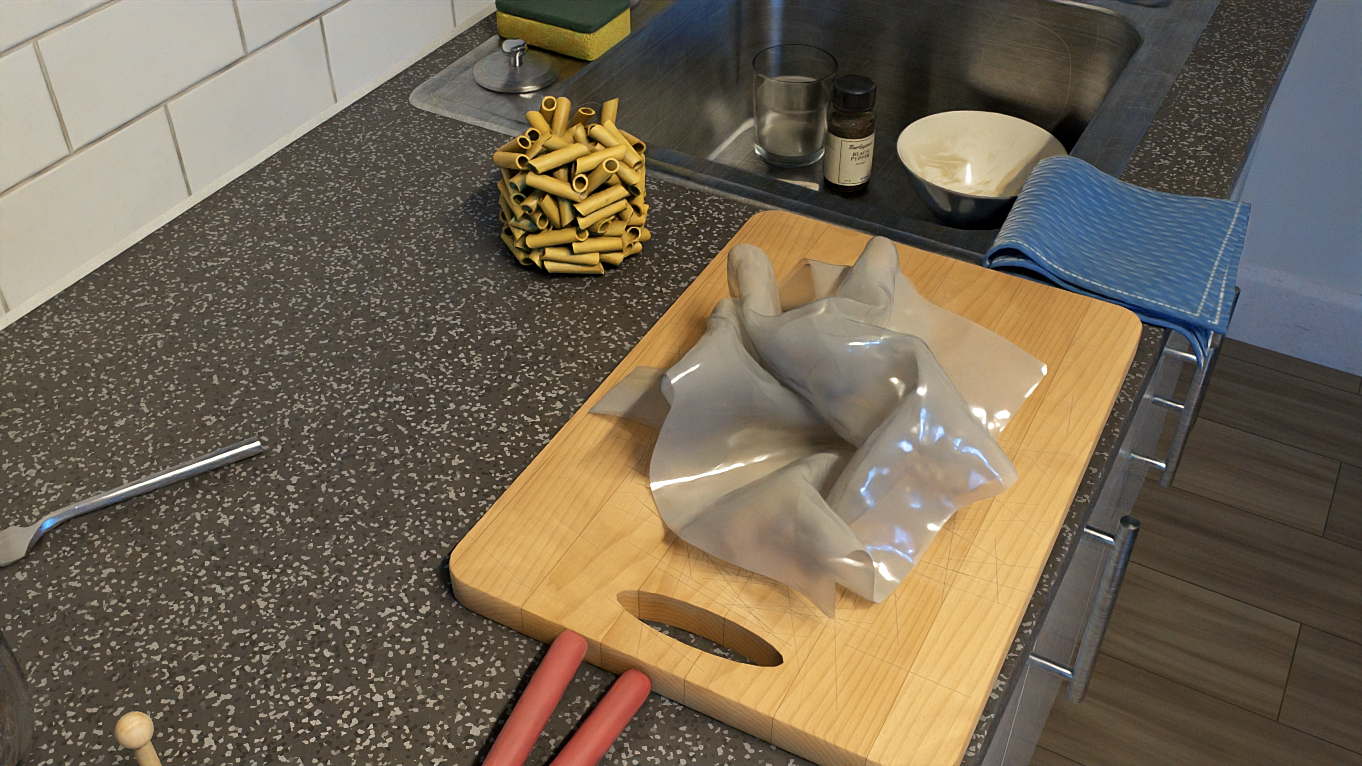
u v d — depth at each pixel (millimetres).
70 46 772
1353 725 1642
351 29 982
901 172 1252
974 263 835
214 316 798
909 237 857
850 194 1223
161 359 767
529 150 805
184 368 760
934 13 1203
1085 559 1151
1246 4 1139
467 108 990
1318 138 1996
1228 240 842
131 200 849
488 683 590
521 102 1000
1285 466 1998
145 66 825
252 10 889
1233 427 2066
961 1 1185
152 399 740
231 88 894
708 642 608
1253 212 2112
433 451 707
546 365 762
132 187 846
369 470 696
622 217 816
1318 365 2183
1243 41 1084
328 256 847
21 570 642
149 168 854
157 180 863
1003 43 1186
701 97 1229
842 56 1271
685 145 1226
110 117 813
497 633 612
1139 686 1687
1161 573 1834
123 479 690
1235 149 951
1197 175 923
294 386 748
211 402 738
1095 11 1131
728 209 890
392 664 598
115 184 833
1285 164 2043
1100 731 1635
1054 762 1601
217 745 566
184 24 841
